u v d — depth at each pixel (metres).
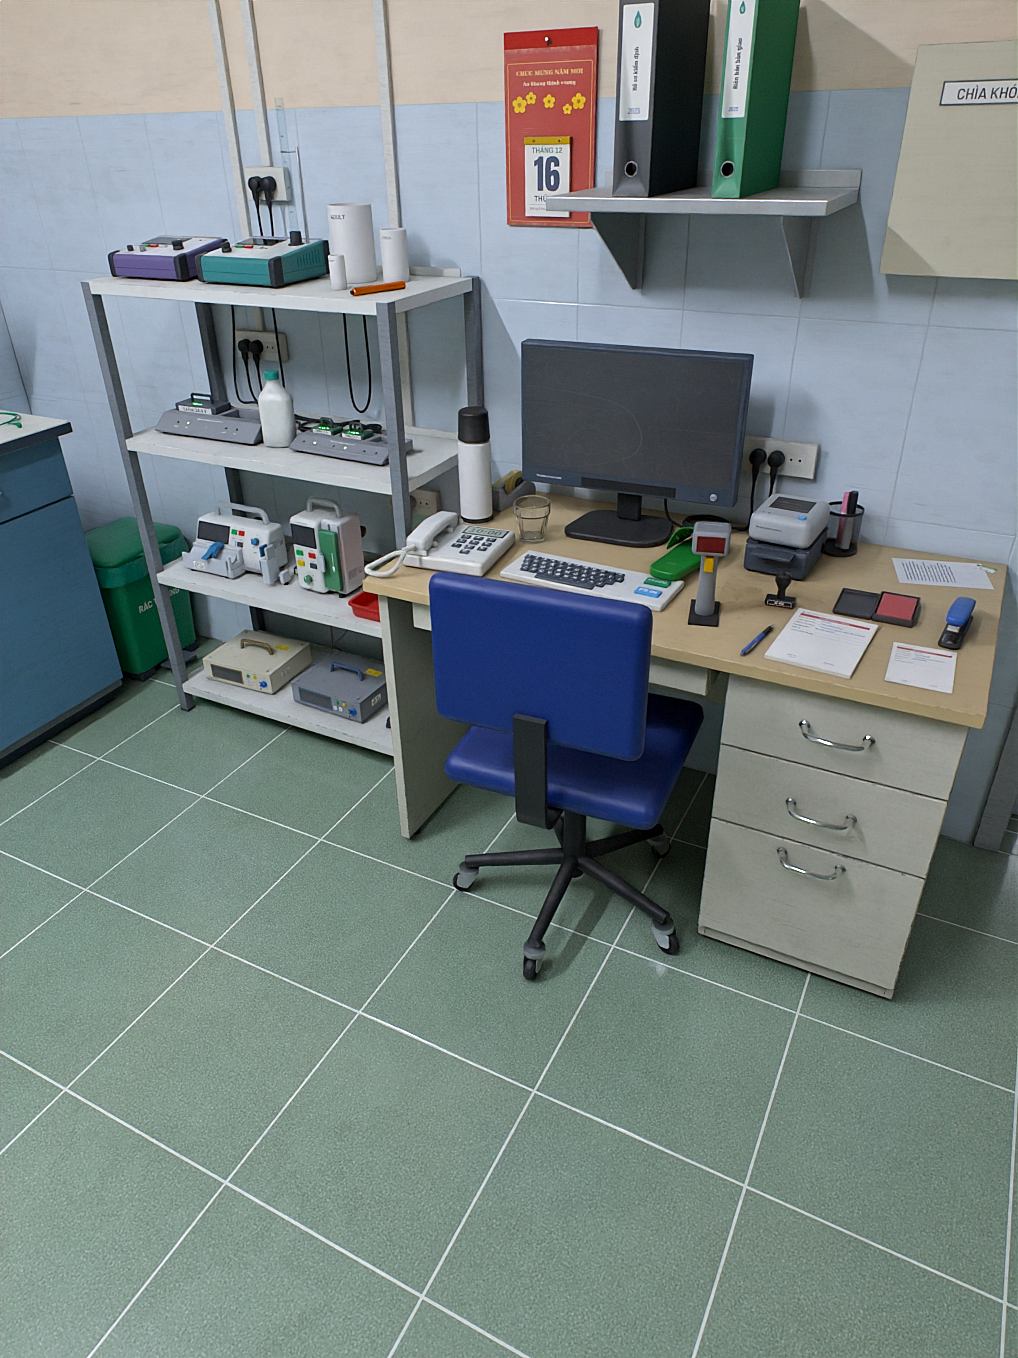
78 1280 1.478
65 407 3.114
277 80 2.222
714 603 1.776
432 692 2.272
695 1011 1.895
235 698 2.779
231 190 2.422
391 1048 1.835
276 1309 1.436
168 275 2.217
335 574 2.446
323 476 2.204
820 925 1.859
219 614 3.243
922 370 1.869
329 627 3.016
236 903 2.186
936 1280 1.450
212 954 2.054
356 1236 1.527
